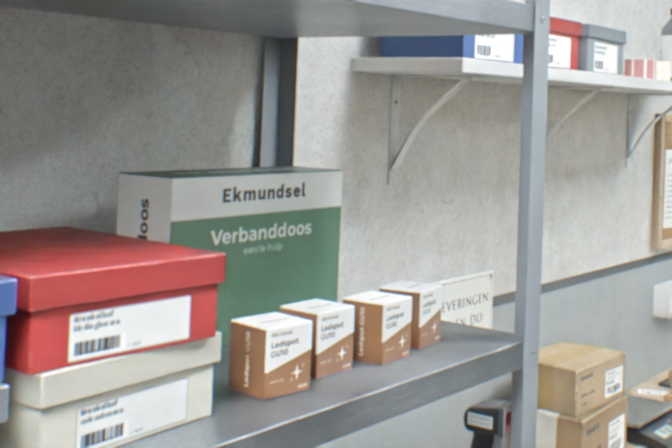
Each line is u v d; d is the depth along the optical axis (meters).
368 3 0.937
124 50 1.256
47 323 0.724
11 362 0.726
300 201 1.205
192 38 1.346
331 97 1.581
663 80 2.137
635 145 2.491
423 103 1.786
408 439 1.760
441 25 1.148
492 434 1.698
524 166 1.230
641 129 2.579
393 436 1.724
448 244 1.856
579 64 1.878
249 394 0.924
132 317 0.782
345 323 1.021
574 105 2.268
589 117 2.332
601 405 1.961
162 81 1.305
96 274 0.751
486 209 1.964
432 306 1.149
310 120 1.541
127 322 0.778
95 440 0.759
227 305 1.109
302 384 0.945
